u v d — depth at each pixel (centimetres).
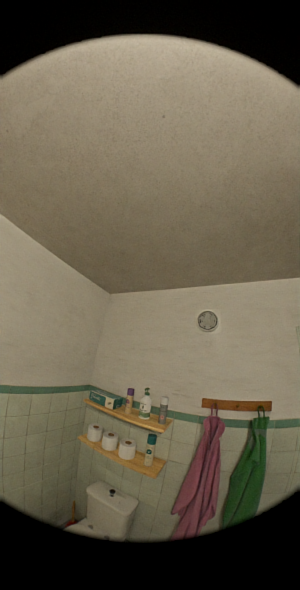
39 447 57.6
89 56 11.0
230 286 98.5
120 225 66.4
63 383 89.6
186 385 81.8
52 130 28.9
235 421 58.4
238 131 24.9
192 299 107.9
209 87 16.7
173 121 26.8
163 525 30.3
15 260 71.0
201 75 14.4
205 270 89.6
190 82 16.6
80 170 42.7
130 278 113.7
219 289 101.5
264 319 77.8
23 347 70.4
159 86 18.7
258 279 87.6
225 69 11.4
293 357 59.5
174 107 23.3
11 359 62.6
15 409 55.4
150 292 128.7
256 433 45.4
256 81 11.4
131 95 21.3
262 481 27.2
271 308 78.2
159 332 107.7
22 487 33.3
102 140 33.3
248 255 69.7
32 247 81.0
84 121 27.6
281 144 23.0
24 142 30.6
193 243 70.3
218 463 43.4
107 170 42.7
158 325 110.7
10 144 29.9
